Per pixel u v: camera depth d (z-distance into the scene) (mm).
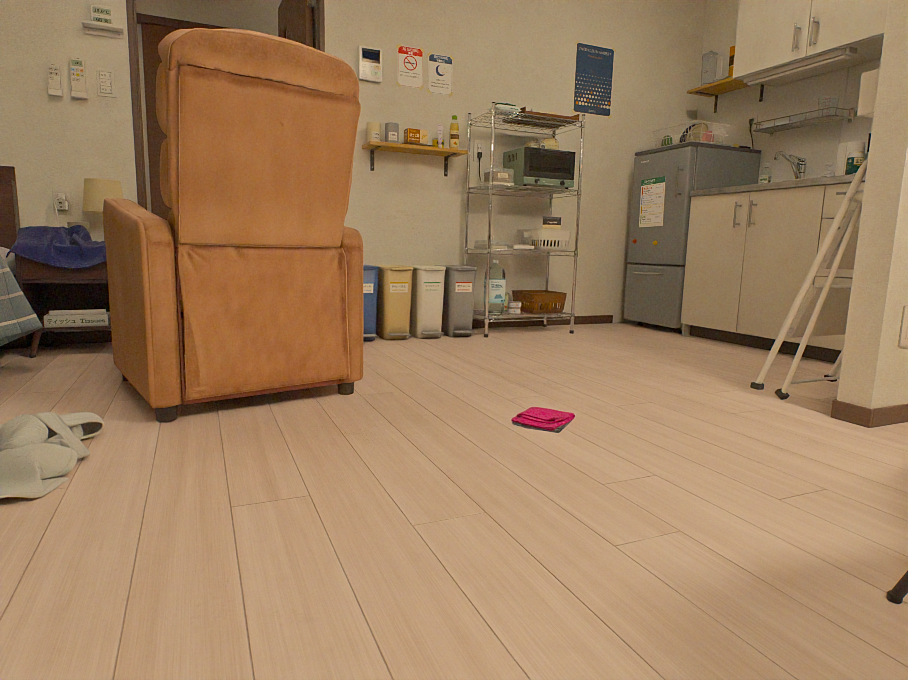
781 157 3487
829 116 3069
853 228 1777
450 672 688
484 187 3283
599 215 3859
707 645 746
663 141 3697
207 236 1565
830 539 1033
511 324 3704
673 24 3867
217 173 1511
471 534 1020
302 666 692
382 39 3126
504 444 1491
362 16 3067
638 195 3758
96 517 1049
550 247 3378
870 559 968
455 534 1018
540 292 3673
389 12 3119
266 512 1084
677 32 3890
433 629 765
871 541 1029
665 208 3548
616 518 1094
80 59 2588
